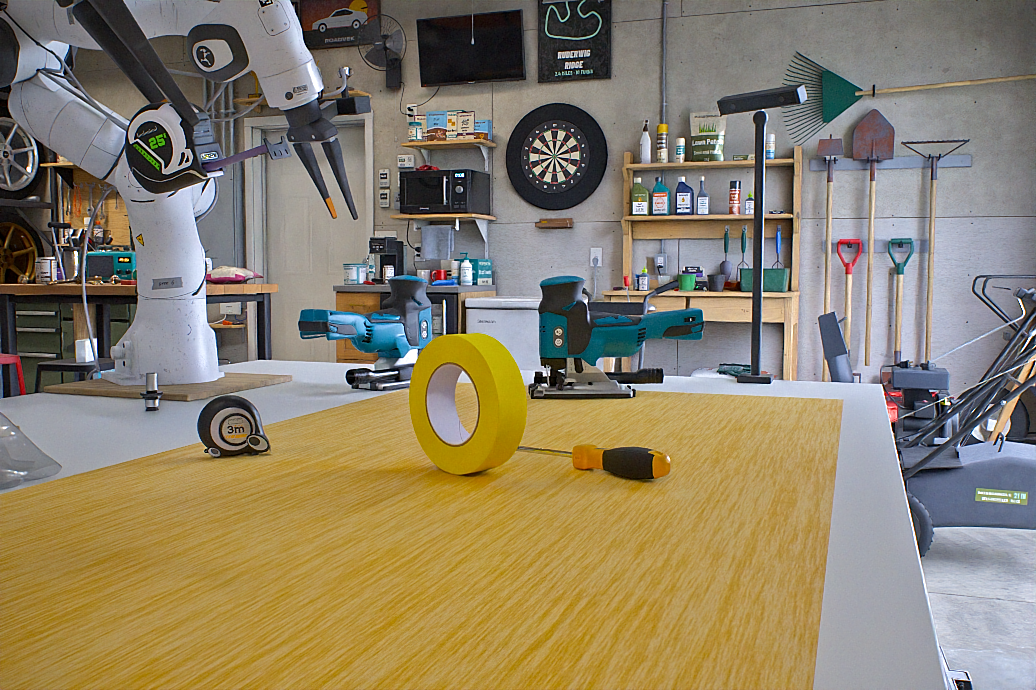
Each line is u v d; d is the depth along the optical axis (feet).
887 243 17.629
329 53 21.398
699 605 1.853
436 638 1.684
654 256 19.195
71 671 1.531
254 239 22.423
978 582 10.148
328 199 5.047
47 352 22.110
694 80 18.674
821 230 18.060
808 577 2.021
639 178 18.731
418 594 1.914
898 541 2.308
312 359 22.606
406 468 3.133
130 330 5.242
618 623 1.758
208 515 2.521
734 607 1.841
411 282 5.362
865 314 17.894
